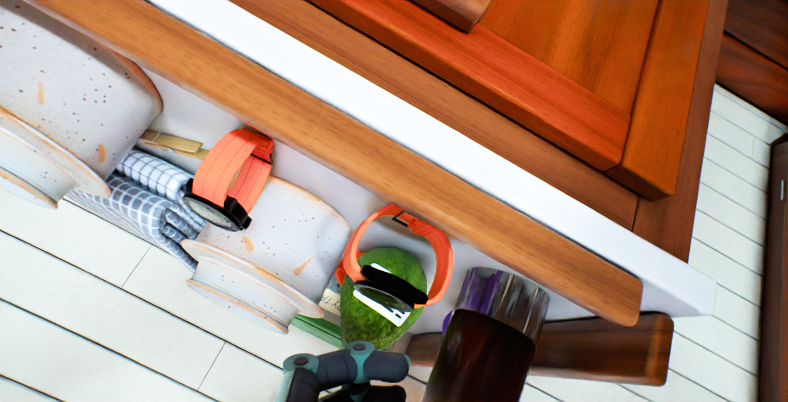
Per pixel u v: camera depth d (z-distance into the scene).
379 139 0.247
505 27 0.312
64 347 0.576
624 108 0.319
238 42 0.243
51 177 0.289
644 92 0.323
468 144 0.262
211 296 0.410
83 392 0.566
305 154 0.242
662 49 0.344
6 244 0.595
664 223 0.314
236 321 0.641
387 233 0.381
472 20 0.274
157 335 0.608
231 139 0.294
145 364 0.594
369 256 0.377
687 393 0.808
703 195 0.983
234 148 0.290
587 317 0.354
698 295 0.273
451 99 0.298
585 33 0.333
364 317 0.354
